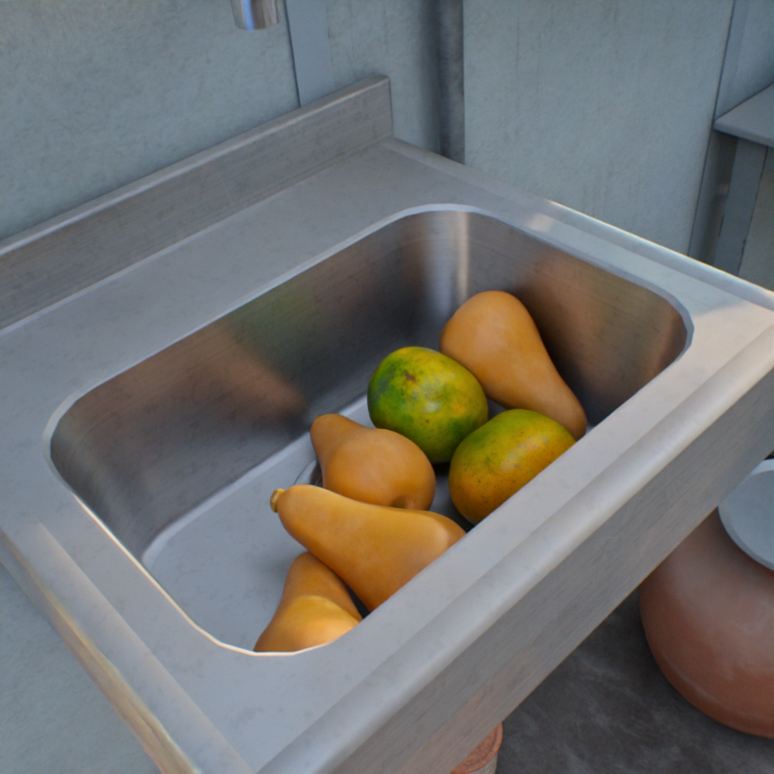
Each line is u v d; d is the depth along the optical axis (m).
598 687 1.198
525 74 0.786
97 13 0.502
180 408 0.541
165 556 0.553
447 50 0.673
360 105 0.650
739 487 1.047
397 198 0.617
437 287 0.641
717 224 1.214
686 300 0.506
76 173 0.538
